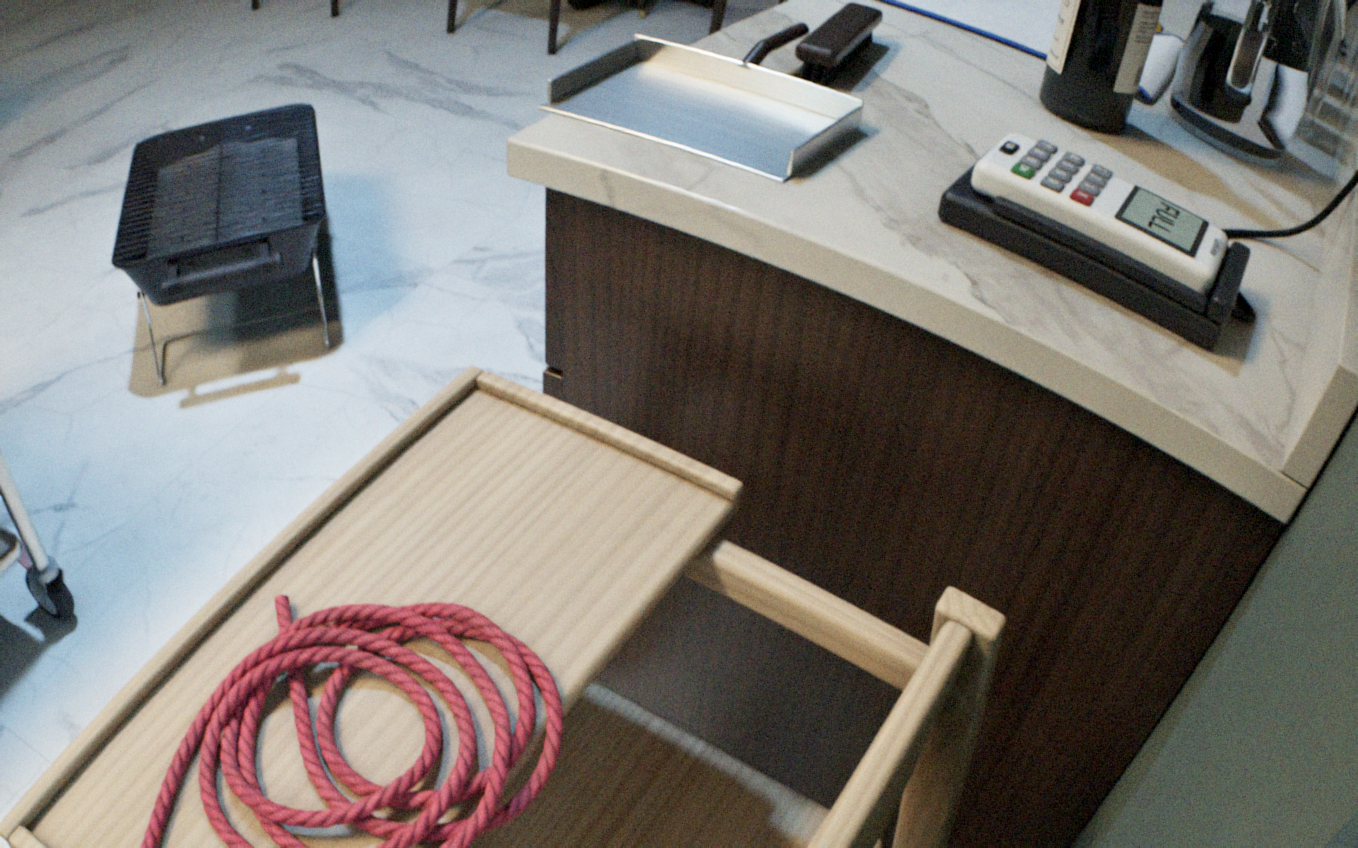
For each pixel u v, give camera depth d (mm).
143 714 593
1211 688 568
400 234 2087
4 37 2980
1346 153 679
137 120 2441
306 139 1778
